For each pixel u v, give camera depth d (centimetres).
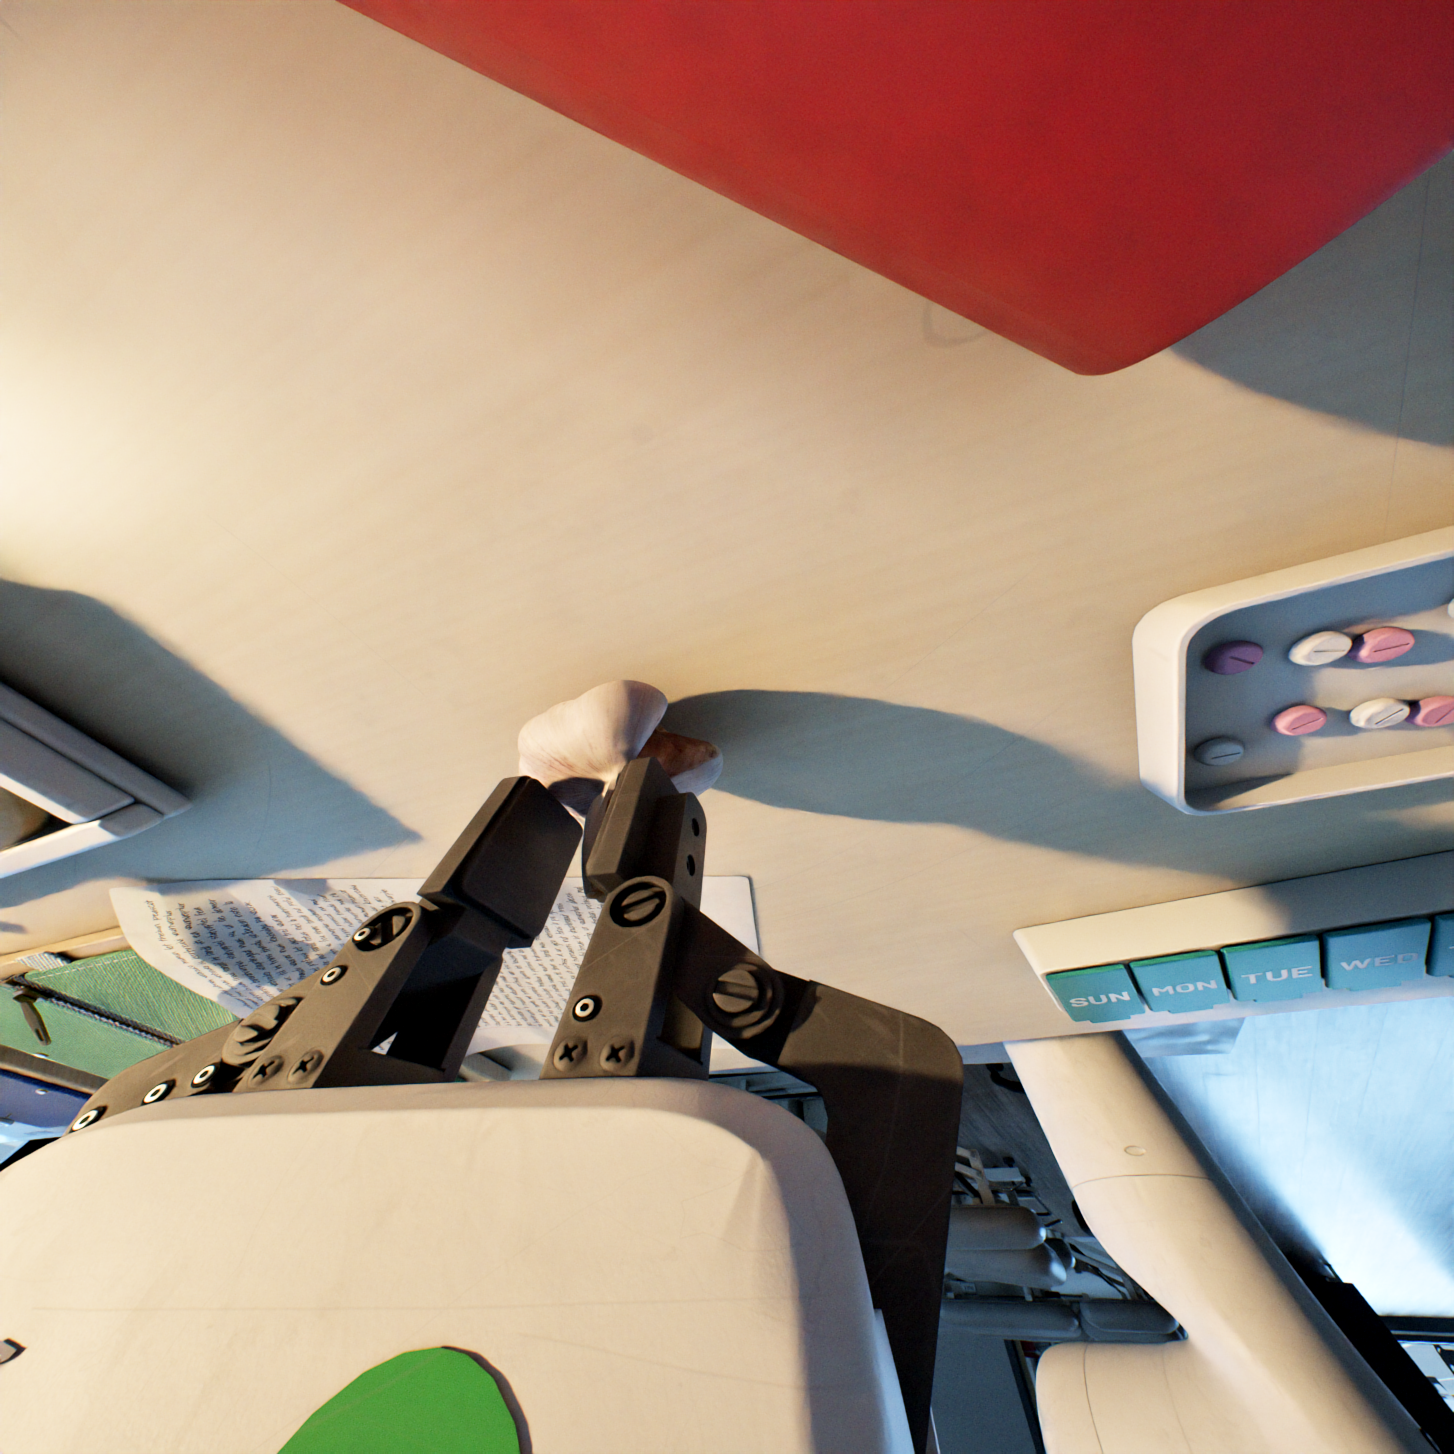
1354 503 10.7
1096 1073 33.7
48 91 8.2
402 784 17.4
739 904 20.5
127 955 22.9
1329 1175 242.1
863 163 5.2
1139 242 5.0
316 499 11.8
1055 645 13.0
